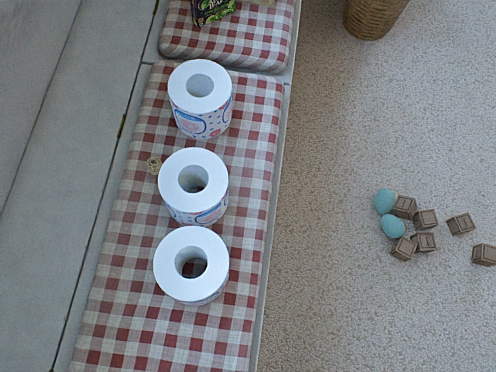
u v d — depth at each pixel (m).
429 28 1.477
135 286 0.614
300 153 1.269
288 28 0.808
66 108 0.763
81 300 0.645
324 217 1.199
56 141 0.738
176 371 0.576
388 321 1.105
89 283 0.654
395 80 1.387
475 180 1.271
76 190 0.708
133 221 0.649
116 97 0.778
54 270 0.658
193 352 0.586
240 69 0.817
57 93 0.773
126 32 0.832
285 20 0.811
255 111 0.733
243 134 0.715
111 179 0.719
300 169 1.249
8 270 0.654
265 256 0.686
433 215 1.167
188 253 0.591
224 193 0.579
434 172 1.272
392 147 1.295
